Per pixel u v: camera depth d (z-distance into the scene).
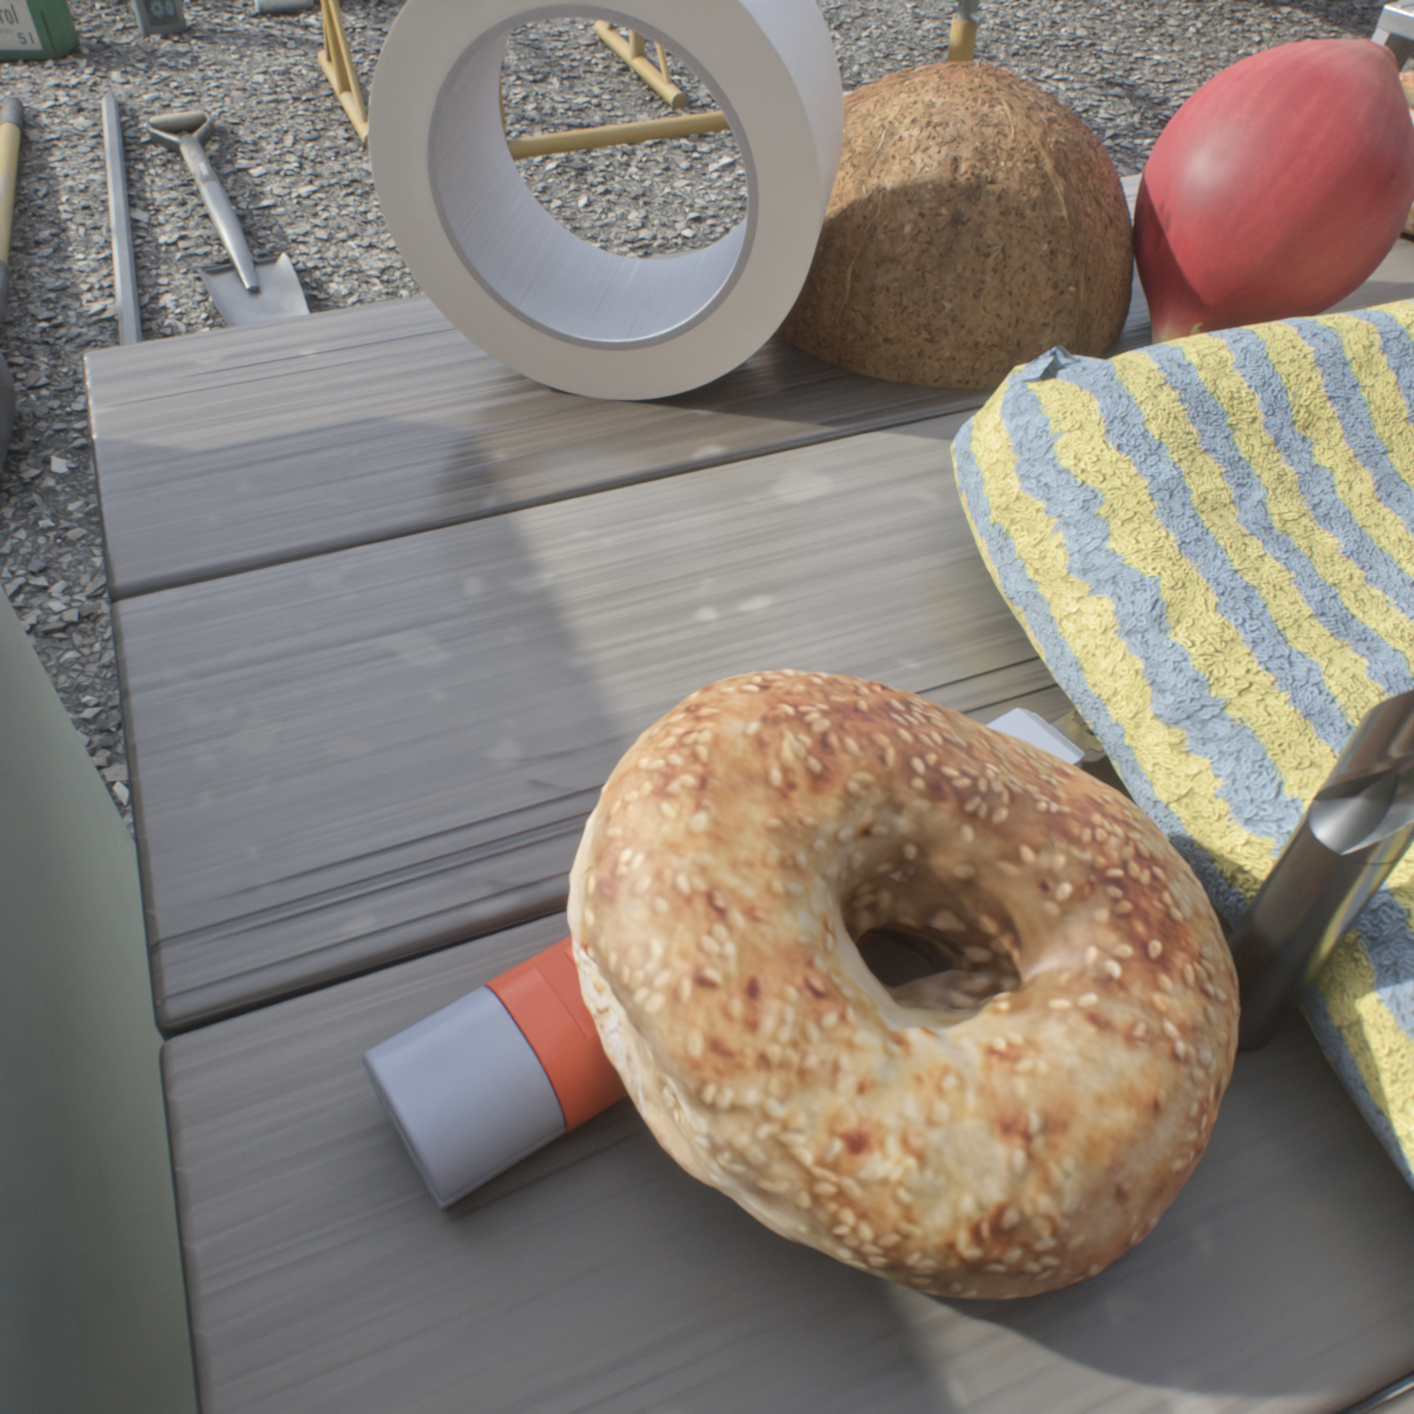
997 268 0.318
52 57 2.649
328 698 0.247
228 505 0.292
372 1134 0.183
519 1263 0.170
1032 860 0.169
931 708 0.183
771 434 0.318
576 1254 0.171
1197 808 0.203
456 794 0.230
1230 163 0.313
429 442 0.312
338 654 0.256
